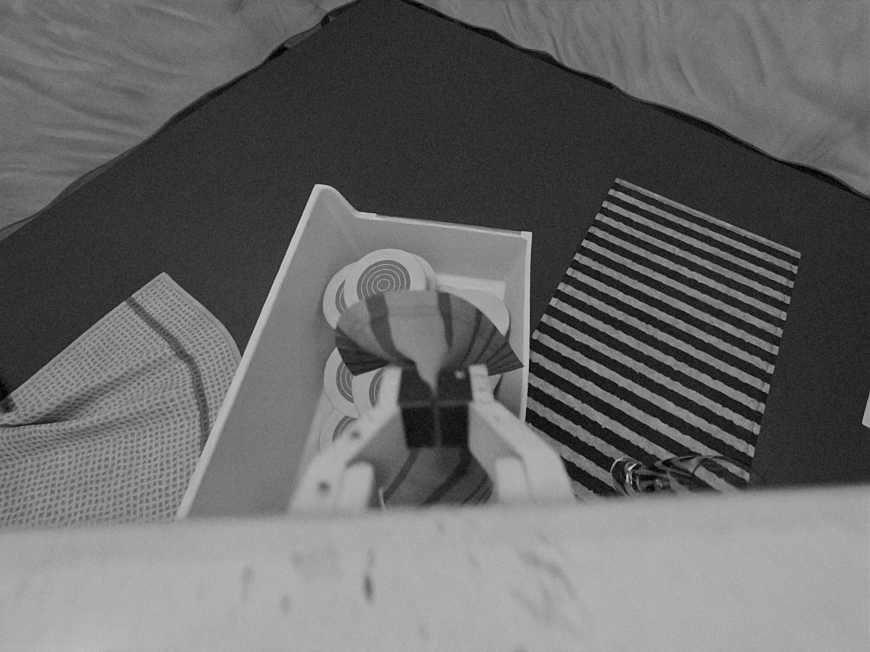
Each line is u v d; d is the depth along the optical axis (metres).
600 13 0.556
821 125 0.488
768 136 0.538
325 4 0.728
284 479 0.351
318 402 0.403
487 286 0.463
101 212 0.535
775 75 0.485
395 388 0.085
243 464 0.288
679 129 0.583
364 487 0.059
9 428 0.382
